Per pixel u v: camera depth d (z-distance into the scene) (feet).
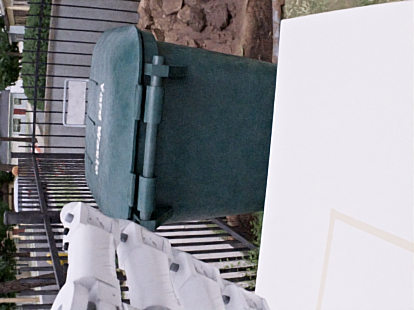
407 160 1.838
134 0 15.281
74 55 15.651
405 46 1.832
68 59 15.597
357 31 2.122
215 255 9.996
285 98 2.731
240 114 4.520
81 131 16.221
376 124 2.017
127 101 3.973
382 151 1.980
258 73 4.589
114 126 4.134
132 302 0.414
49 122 15.687
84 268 0.377
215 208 4.702
